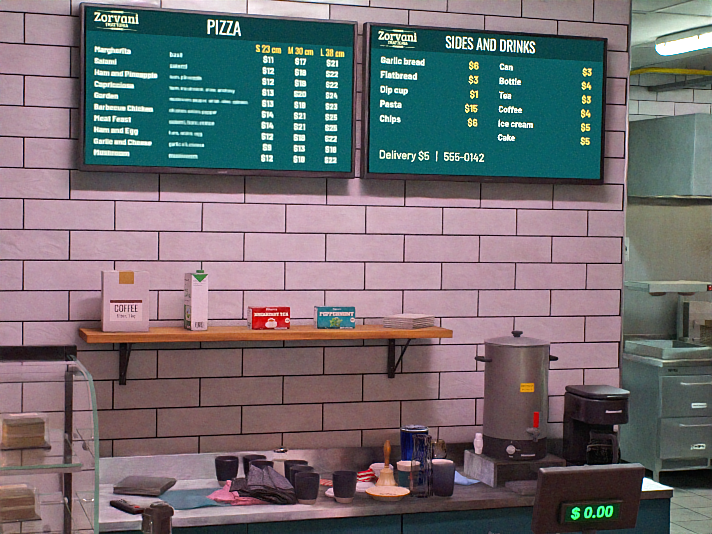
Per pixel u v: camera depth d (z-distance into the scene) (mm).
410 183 4696
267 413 4566
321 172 4506
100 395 4377
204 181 4455
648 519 4459
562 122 4791
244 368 4532
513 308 4852
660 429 8492
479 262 4801
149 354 4423
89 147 4248
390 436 4719
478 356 4570
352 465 4659
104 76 4252
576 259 4926
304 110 4474
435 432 4775
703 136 8123
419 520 4188
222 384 4509
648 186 8624
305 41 4463
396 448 4710
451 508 4210
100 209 4347
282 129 4453
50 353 2659
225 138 4391
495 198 4806
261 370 4552
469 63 4662
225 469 4360
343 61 4511
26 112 4255
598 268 4958
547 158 4779
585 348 4957
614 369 5001
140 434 4427
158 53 4305
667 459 8570
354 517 4116
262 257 4533
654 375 8552
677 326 9276
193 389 4478
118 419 4400
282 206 4547
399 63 4577
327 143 4506
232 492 4133
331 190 4602
